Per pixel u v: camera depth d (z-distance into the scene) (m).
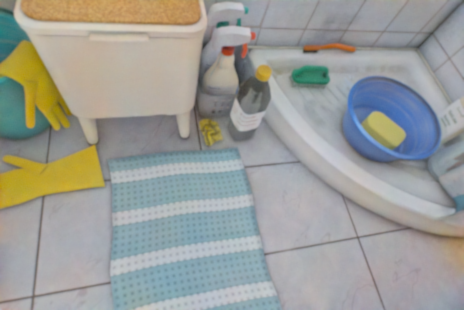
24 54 0.564
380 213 0.824
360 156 0.861
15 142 0.731
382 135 0.843
